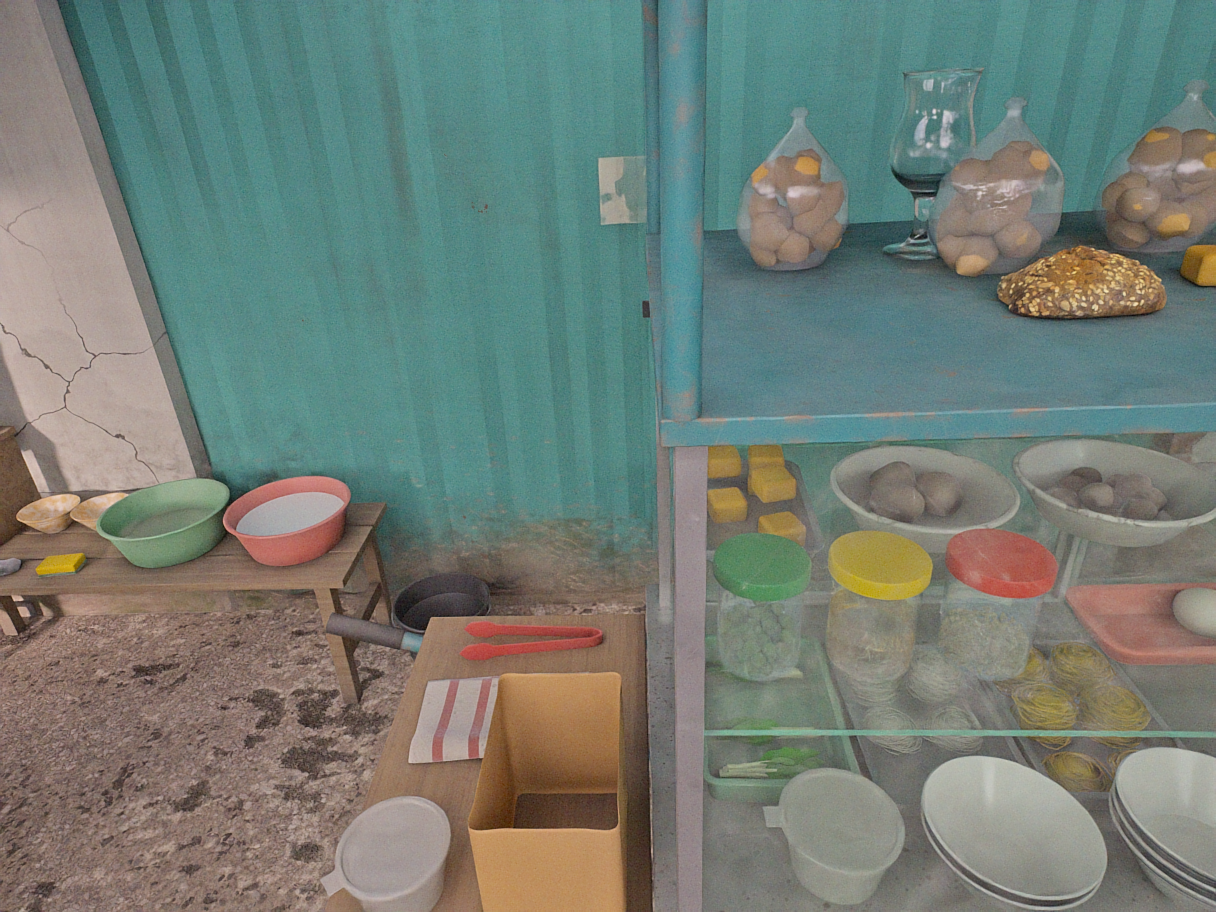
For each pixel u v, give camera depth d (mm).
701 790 660
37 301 2268
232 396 2455
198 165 2147
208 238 2243
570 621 1311
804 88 2001
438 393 2426
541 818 974
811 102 2016
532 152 2081
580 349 2336
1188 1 1887
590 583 2647
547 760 980
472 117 2064
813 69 1982
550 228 2182
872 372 546
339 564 2171
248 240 2241
